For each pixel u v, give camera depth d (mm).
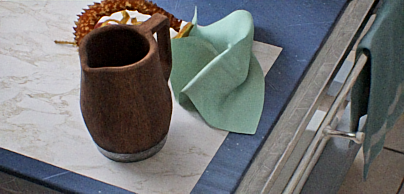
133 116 1488
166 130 1554
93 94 1476
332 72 1732
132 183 1533
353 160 2490
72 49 1747
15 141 1606
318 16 1773
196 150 1572
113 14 1805
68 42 1750
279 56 1708
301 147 2436
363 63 1754
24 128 1624
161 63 1585
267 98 1642
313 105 1681
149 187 1526
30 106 1658
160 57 1583
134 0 1734
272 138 1632
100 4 1746
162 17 1527
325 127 1646
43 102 1662
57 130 1617
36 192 1582
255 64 1695
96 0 1834
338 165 2411
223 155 1563
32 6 1833
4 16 1818
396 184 2507
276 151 1642
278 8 1793
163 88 1517
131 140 1513
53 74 1707
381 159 2566
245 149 1569
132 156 1546
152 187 1525
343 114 2525
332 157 2429
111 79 1448
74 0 1838
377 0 1873
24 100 1668
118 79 1448
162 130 1536
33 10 1825
